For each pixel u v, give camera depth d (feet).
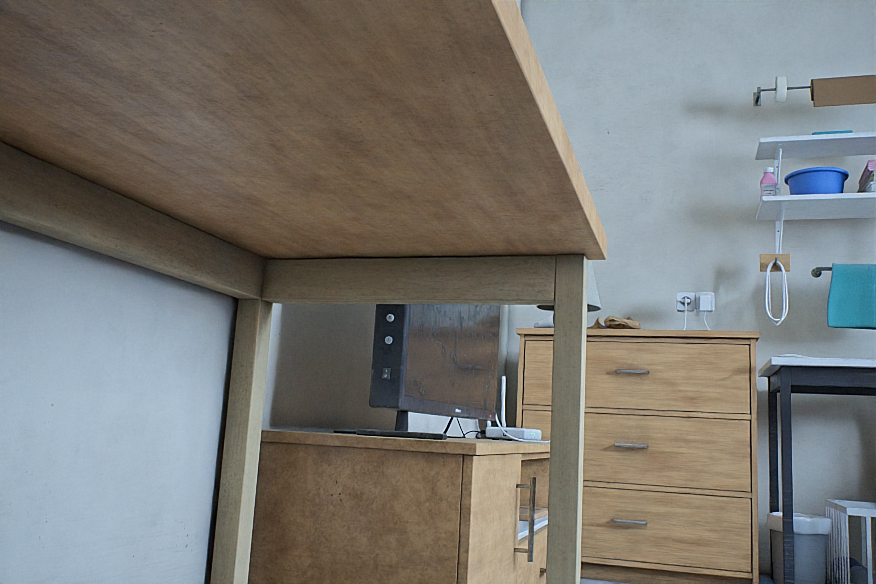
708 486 8.472
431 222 3.490
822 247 10.277
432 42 1.872
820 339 10.087
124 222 3.338
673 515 8.523
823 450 9.849
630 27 11.594
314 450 4.560
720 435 8.528
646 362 8.894
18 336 3.034
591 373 9.052
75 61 2.078
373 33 1.845
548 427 9.086
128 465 3.635
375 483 4.416
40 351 3.138
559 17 11.956
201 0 1.740
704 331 8.710
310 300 4.351
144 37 1.925
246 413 4.306
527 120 2.303
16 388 3.025
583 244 3.730
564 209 3.178
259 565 4.533
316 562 4.435
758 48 10.986
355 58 1.975
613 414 8.899
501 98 2.162
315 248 4.134
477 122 2.339
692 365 8.742
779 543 8.411
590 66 11.668
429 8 1.722
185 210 3.519
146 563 3.757
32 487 3.100
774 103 10.787
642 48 11.482
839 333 10.034
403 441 4.384
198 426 4.158
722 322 10.477
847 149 9.783
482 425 9.932
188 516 4.075
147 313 3.763
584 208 3.165
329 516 4.461
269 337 4.501
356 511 4.419
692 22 11.331
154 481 3.814
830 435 9.856
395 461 4.405
